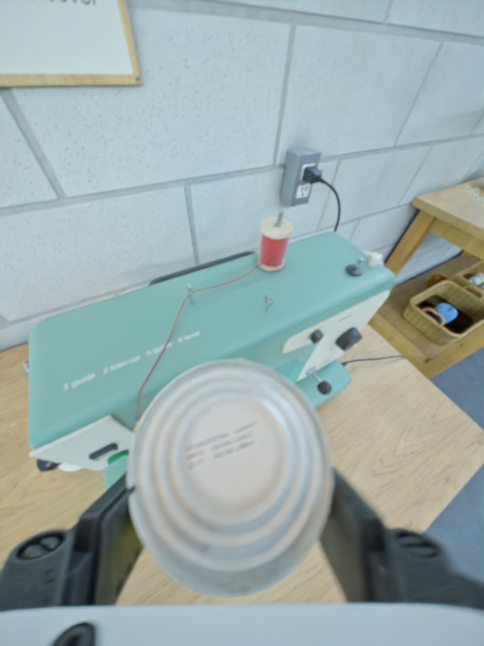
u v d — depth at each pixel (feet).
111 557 0.214
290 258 0.829
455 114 2.188
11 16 0.751
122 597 0.908
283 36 1.154
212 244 1.846
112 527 0.215
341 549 0.239
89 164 1.131
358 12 1.237
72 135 1.032
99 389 0.499
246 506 0.259
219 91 1.183
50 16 0.786
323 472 0.283
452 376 4.371
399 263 3.581
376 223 2.874
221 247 1.914
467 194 3.000
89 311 0.632
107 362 0.540
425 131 2.148
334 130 1.671
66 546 0.177
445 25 1.526
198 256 1.871
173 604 0.903
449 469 1.243
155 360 0.549
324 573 0.977
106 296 1.705
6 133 0.934
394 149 2.125
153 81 1.039
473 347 3.113
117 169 1.200
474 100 2.182
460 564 2.767
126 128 1.106
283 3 1.069
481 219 2.567
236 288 0.718
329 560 0.269
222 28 1.029
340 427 1.352
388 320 4.404
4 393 1.378
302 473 0.279
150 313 0.639
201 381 0.342
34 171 1.052
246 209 1.772
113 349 0.562
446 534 2.935
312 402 1.185
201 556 0.232
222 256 1.990
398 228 3.266
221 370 0.353
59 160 1.068
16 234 1.181
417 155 2.339
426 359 3.894
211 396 0.328
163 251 1.670
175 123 1.186
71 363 0.534
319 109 1.507
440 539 2.902
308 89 1.388
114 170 1.197
